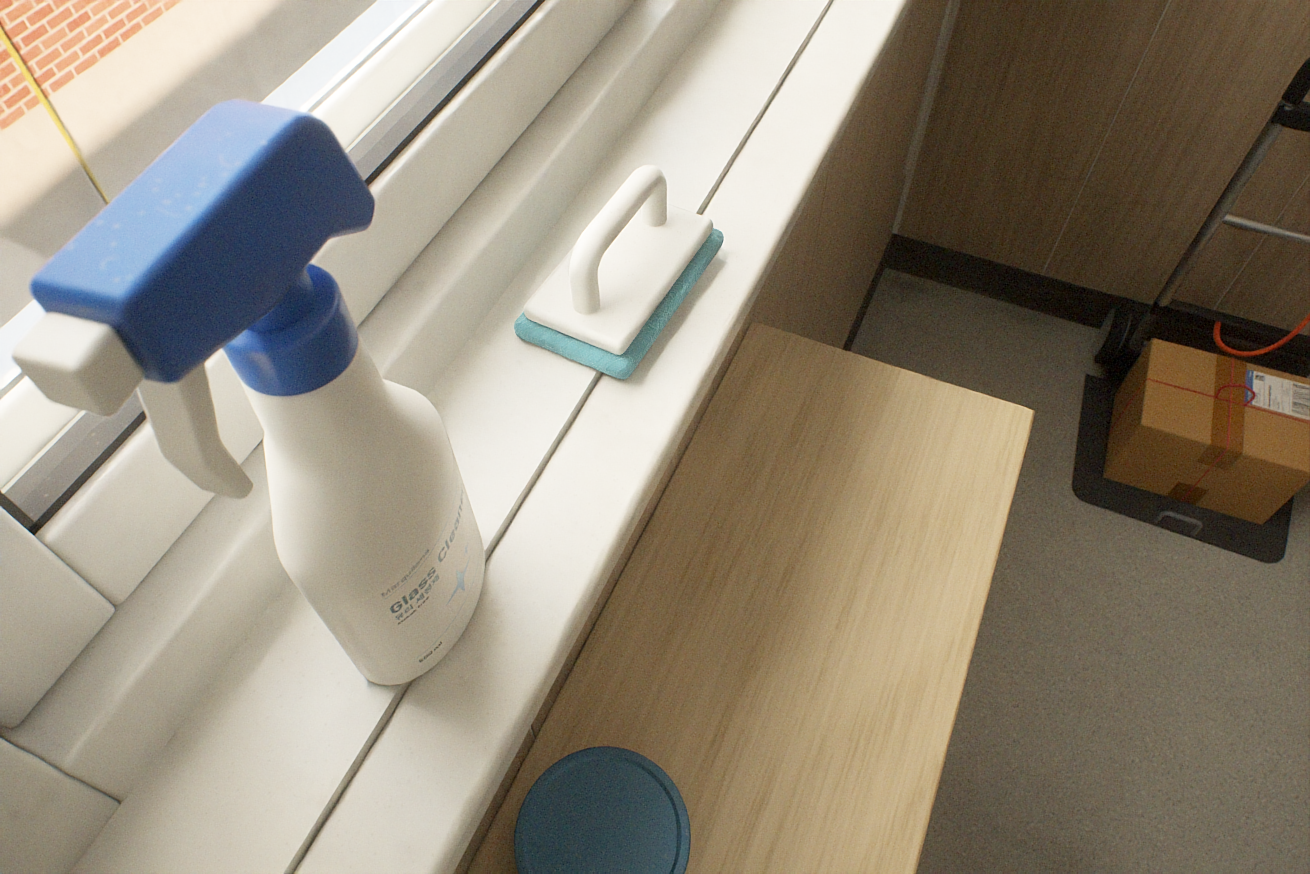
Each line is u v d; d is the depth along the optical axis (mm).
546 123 511
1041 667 1413
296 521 279
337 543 282
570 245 513
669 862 481
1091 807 1293
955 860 1255
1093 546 1534
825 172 877
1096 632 1445
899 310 1848
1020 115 1552
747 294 498
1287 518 1556
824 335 1333
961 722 1364
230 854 331
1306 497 1586
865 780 561
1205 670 1408
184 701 355
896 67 1092
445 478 320
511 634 383
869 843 540
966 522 665
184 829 336
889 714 584
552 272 472
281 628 381
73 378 174
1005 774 1320
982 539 657
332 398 252
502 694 368
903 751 571
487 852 539
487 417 444
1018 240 1740
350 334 250
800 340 768
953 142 1641
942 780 1316
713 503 676
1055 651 1427
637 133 571
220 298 201
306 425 256
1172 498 1580
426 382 447
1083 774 1320
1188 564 1513
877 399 731
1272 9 1286
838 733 578
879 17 652
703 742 575
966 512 670
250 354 232
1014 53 1478
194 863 329
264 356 232
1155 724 1361
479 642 381
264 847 332
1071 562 1517
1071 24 1410
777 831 544
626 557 646
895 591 634
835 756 569
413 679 375
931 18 1252
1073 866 1249
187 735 356
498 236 465
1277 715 1367
